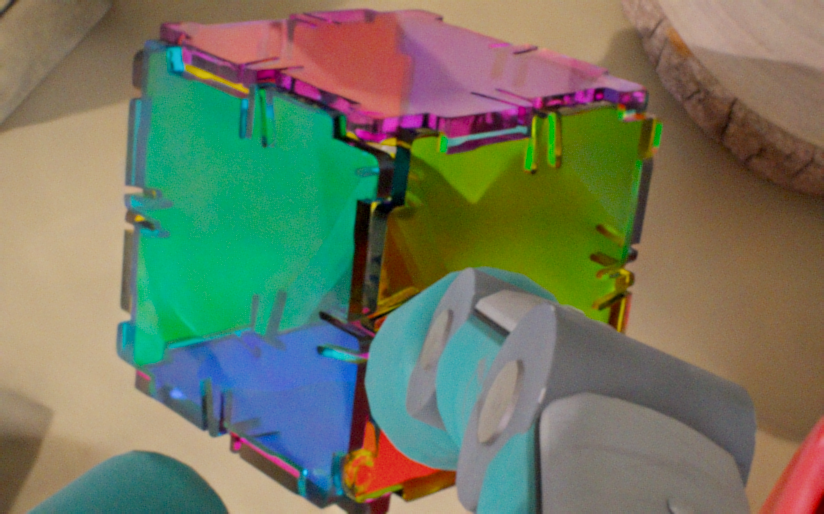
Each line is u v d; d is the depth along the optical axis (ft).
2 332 0.997
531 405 0.387
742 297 1.023
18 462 0.977
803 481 0.675
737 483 0.377
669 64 1.025
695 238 1.032
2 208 1.018
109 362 0.995
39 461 0.978
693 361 1.011
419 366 0.532
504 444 0.392
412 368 0.540
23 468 0.976
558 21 1.067
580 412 0.374
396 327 0.557
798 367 1.013
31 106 1.036
